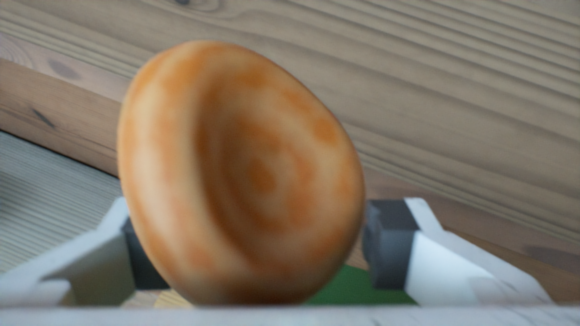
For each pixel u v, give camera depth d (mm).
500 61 180
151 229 78
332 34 201
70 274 80
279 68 103
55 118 383
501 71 183
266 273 87
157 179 77
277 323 57
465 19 171
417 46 189
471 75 190
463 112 208
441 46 185
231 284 82
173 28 237
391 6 179
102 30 261
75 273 81
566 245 276
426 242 92
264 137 103
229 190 90
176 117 80
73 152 429
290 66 227
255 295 85
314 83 230
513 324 58
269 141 104
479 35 174
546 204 237
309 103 107
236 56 93
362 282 183
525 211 248
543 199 235
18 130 438
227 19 217
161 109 80
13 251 382
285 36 212
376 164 265
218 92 89
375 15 185
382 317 59
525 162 219
